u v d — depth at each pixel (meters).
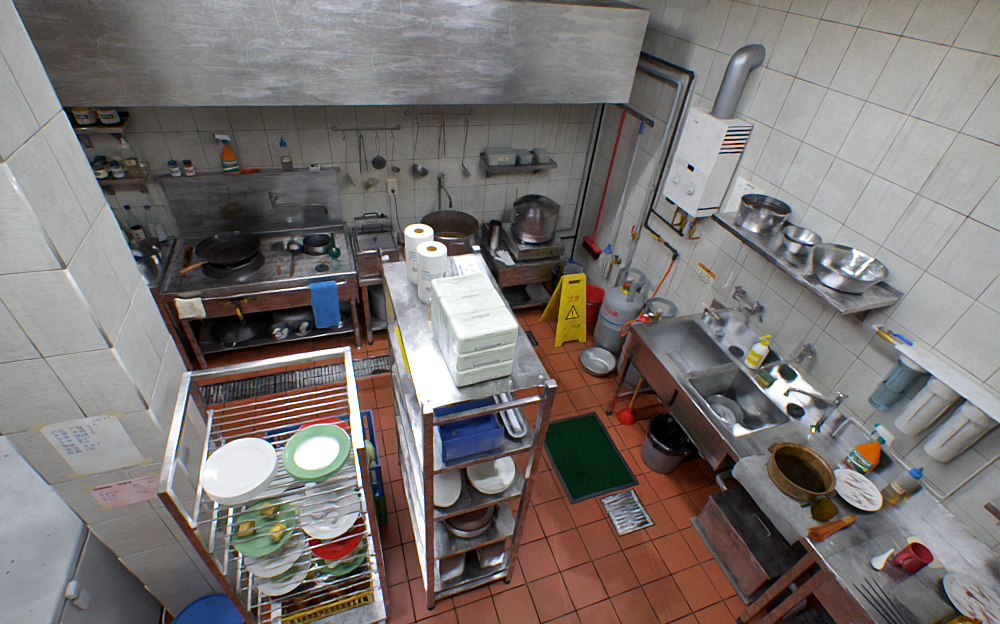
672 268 3.476
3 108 0.959
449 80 2.535
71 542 1.712
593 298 4.407
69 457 1.420
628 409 3.411
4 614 1.528
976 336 1.841
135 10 1.959
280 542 1.645
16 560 1.652
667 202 3.424
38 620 1.523
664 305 3.625
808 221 2.425
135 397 1.368
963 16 1.742
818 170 2.338
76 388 1.289
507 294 4.232
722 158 2.720
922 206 1.948
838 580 1.868
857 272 2.170
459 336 1.405
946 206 1.872
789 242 2.290
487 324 1.454
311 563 1.914
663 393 2.871
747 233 2.435
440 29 2.371
